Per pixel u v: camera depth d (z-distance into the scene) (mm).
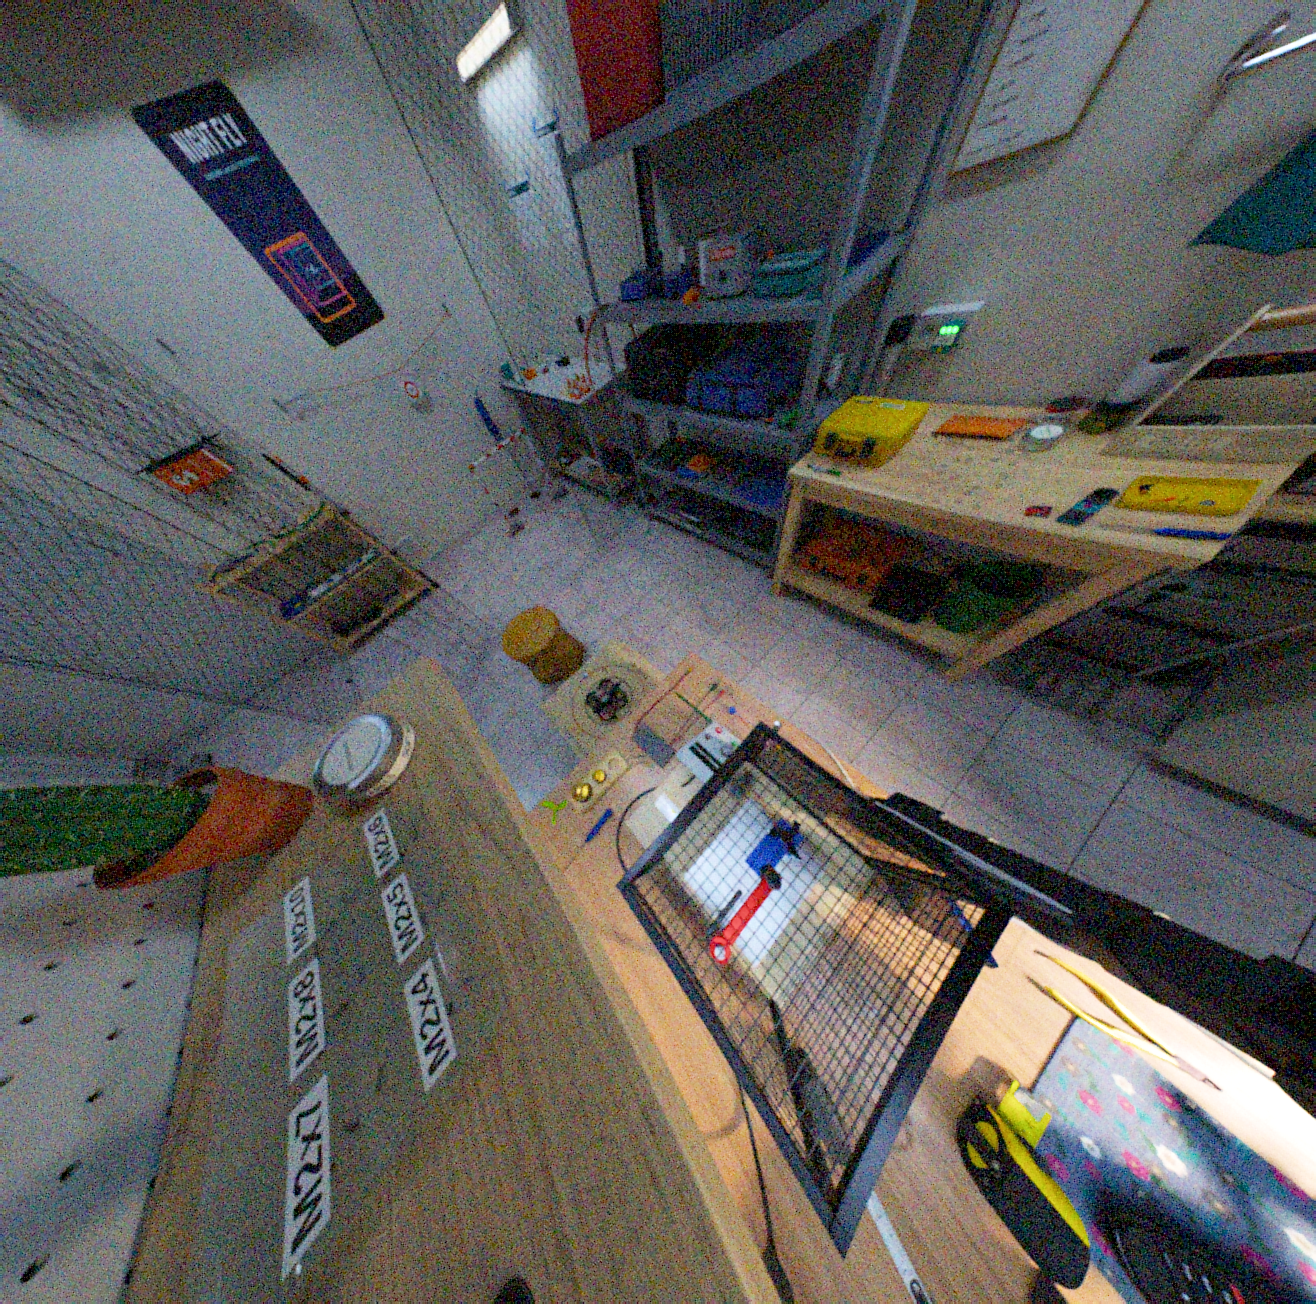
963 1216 383
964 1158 379
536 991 168
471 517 2949
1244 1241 358
